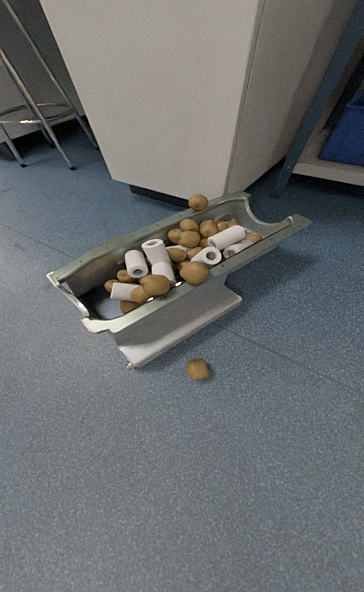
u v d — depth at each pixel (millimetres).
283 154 712
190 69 339
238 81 323
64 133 1232
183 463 326
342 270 534
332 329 443
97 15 338
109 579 264
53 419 370
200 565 267
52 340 460
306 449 329
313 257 565
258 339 438
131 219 705
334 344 424
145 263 420
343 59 409
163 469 323
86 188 842
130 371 412
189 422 358
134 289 349
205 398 378
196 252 438
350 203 697
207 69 329
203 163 476
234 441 339
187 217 467
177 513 295
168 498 304
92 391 394
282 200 727
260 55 310
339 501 294
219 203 492
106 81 424
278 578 258
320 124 752
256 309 480
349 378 386
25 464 335
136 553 275
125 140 530
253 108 385
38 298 529
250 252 390
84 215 732
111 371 414
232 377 397
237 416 359
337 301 482
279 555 268
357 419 349
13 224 721
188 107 390
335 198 718
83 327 475
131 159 576
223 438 342
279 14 289
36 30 837
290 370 399
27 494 314
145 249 378
